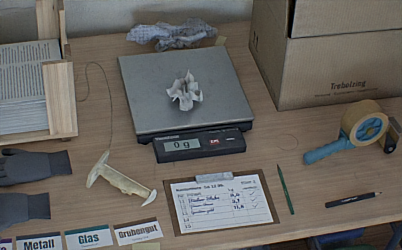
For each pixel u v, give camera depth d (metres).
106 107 1.987
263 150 1.894
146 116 1.902
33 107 1.824
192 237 1.684
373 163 1.875
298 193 1.792
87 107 1.984
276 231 1.705
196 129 1.896
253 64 2.144
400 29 1.905
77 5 2.191
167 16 2.288
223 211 1.738
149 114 1.908
